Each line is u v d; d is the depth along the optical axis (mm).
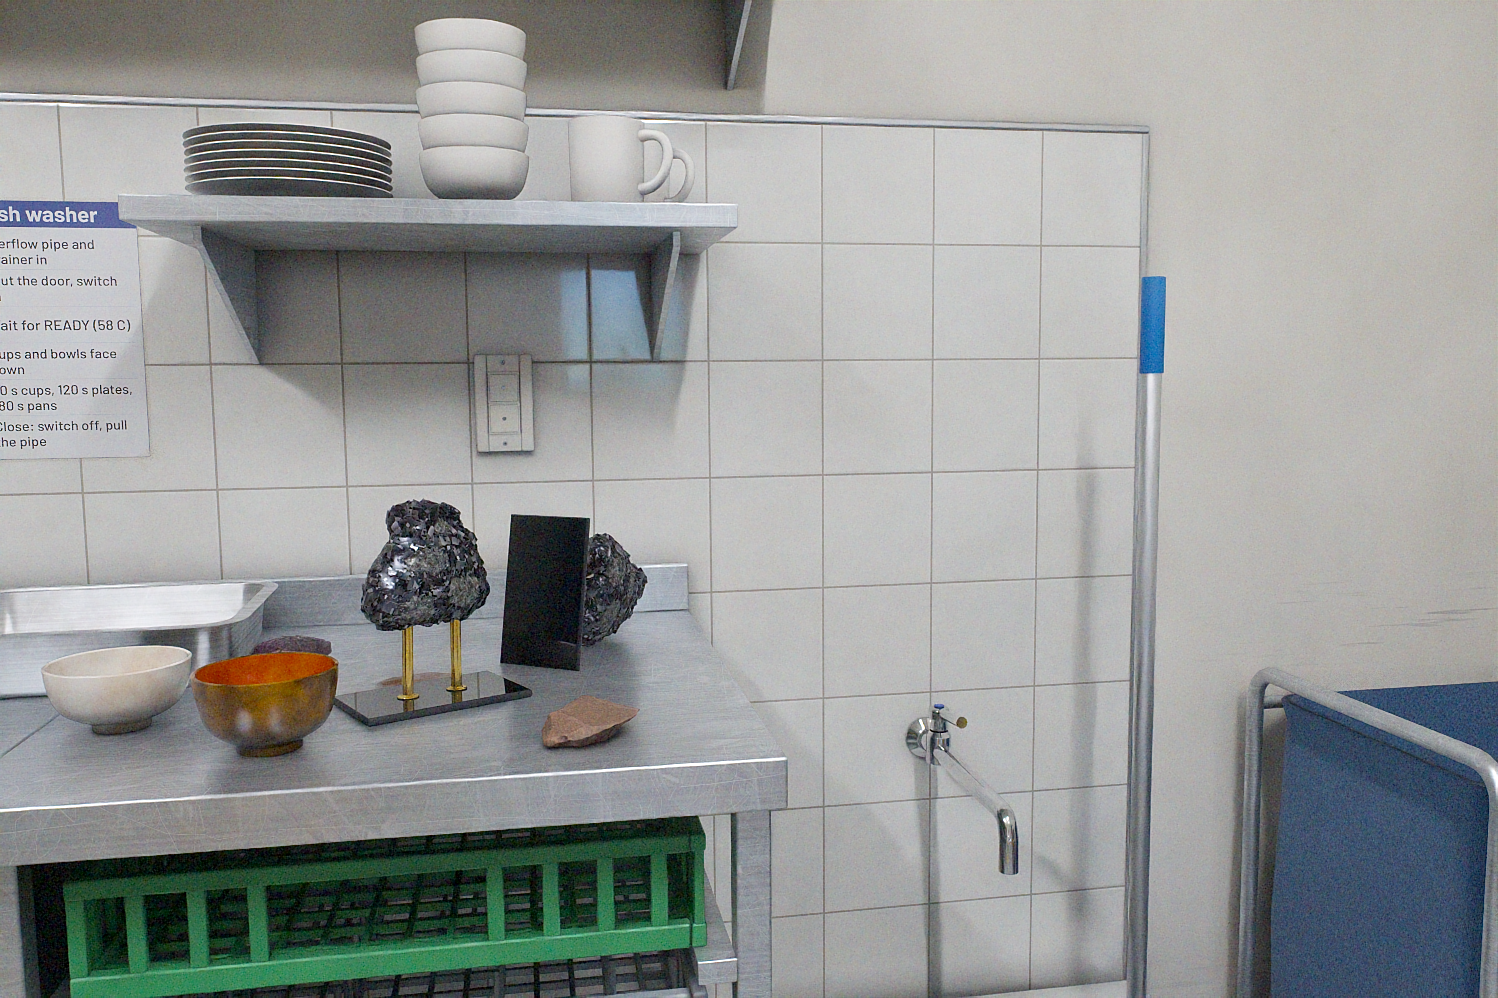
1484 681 1813
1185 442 1688
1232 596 1724
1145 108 1630
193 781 909
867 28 1552
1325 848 1565
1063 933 1719
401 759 957
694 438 1556
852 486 1600
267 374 1456
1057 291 1624
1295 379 1709
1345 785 1527
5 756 973
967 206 1590
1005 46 1587
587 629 1326
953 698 1655
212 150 1225
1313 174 1683
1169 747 1730
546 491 1529
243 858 1193
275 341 1454
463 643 1368
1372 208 1704
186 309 1433
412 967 983
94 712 999
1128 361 1652
